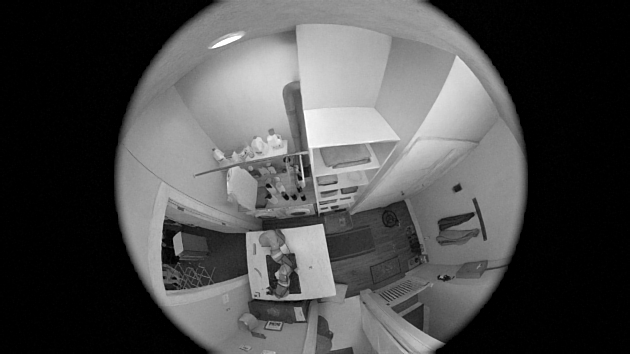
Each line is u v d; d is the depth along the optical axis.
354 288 1.699
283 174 1.933
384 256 1.983
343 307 1.496
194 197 0.824
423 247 1.871
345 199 1.915
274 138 1.226
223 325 0.404
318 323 1.134
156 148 0.378
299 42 0.427
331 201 1.815
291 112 1.049
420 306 0.946
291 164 1.947
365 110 0.886
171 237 1.372
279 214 2.069
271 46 0.540
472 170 0.875
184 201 0.687
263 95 0.907
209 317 0.342
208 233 2.132
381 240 2.158
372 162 1.027
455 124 0.482
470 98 0.271
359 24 0.285
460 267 0.794
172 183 0.566
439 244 1.460
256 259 1.356
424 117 0.463
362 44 0.453
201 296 0.439
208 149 1.091
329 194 1.494
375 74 0.648
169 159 0.535
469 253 0.754
